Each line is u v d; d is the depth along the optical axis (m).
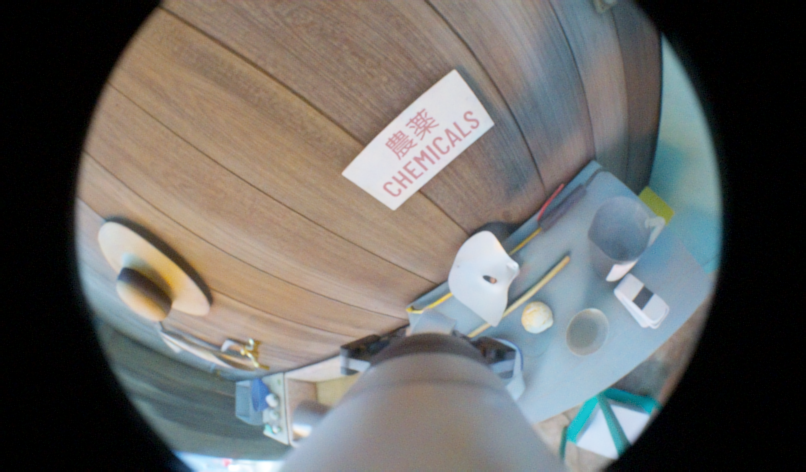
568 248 0.338
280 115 0.221
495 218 0.428
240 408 1.266
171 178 0.215
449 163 0.324
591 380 0.181
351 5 0.151
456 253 0.474
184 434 0.601
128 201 0.191
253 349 0.625
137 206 0.208
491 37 0.196
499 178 0.362
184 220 0.271
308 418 0.053
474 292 0.433
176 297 0.348
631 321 0.177
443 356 0.072
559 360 0.247
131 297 0.197
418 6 0.163
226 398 1.366
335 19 0.160
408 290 0.542
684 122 0.164
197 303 0.393
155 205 0.227
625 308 0.197
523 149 0.329
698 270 0.094
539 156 0.342
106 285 0.281
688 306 0.093
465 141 0.283
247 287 0.428
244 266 0.381
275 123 0.226
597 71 0.219
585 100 0.270
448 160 0.299
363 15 0.164
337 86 0.220
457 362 0.066
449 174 0.332
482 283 0.432
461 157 0.315
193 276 0.369
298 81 0.200
